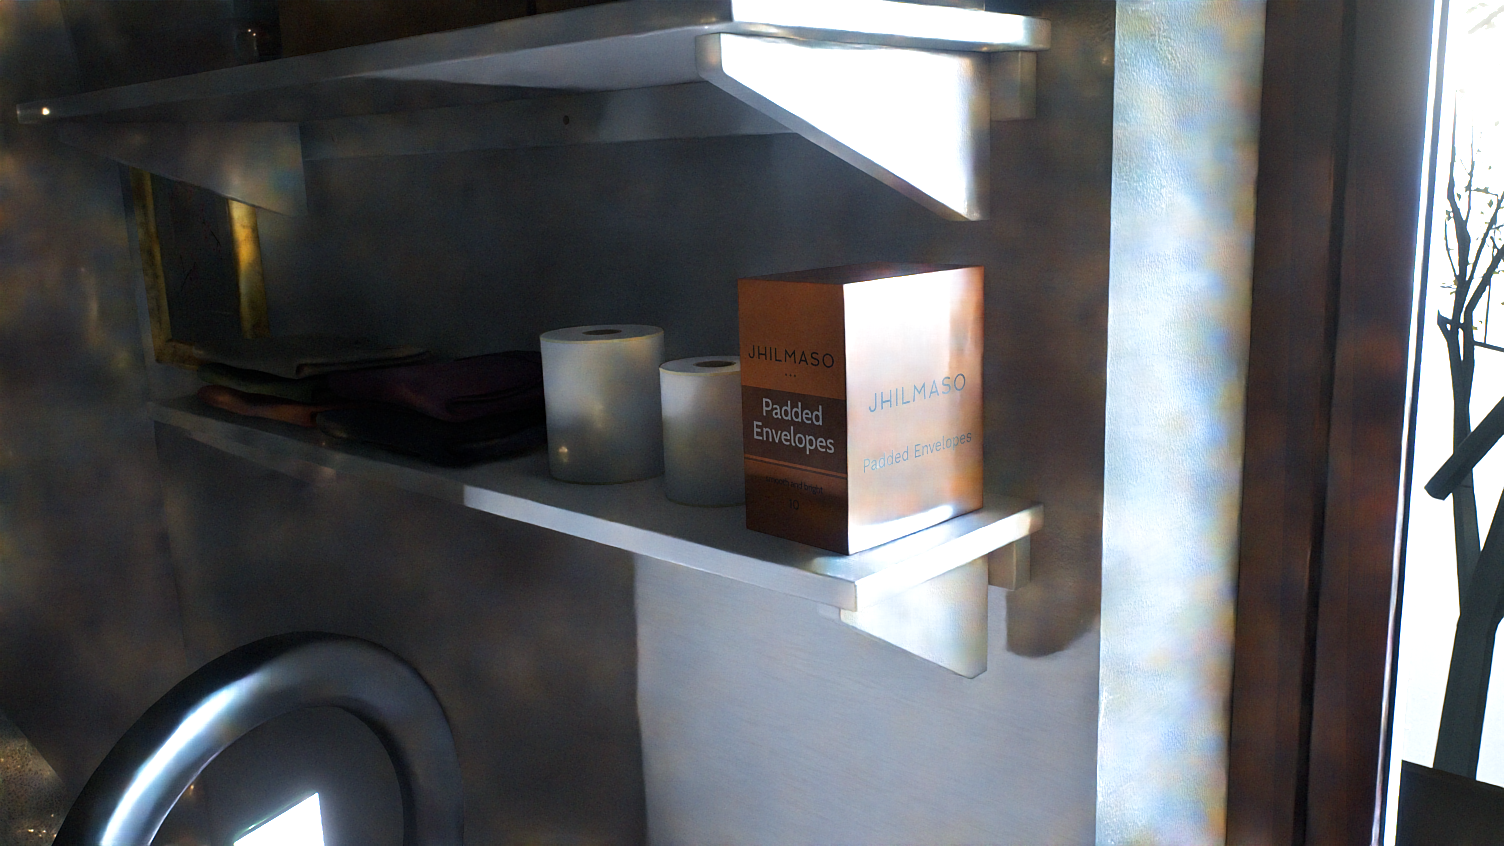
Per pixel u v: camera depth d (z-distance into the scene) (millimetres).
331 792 1618
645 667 1123
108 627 1797
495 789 1338
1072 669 816
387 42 734
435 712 916
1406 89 826
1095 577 792
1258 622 948
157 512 1829
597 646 1167
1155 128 771
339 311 1386
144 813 700
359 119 1247
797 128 651
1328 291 877
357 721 1532
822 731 984
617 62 731
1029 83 751
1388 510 880
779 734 1018
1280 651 940
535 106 1056
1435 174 837
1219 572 931
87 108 1058
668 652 1097
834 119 653
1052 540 809
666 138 956
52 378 1704
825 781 991
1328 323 885
